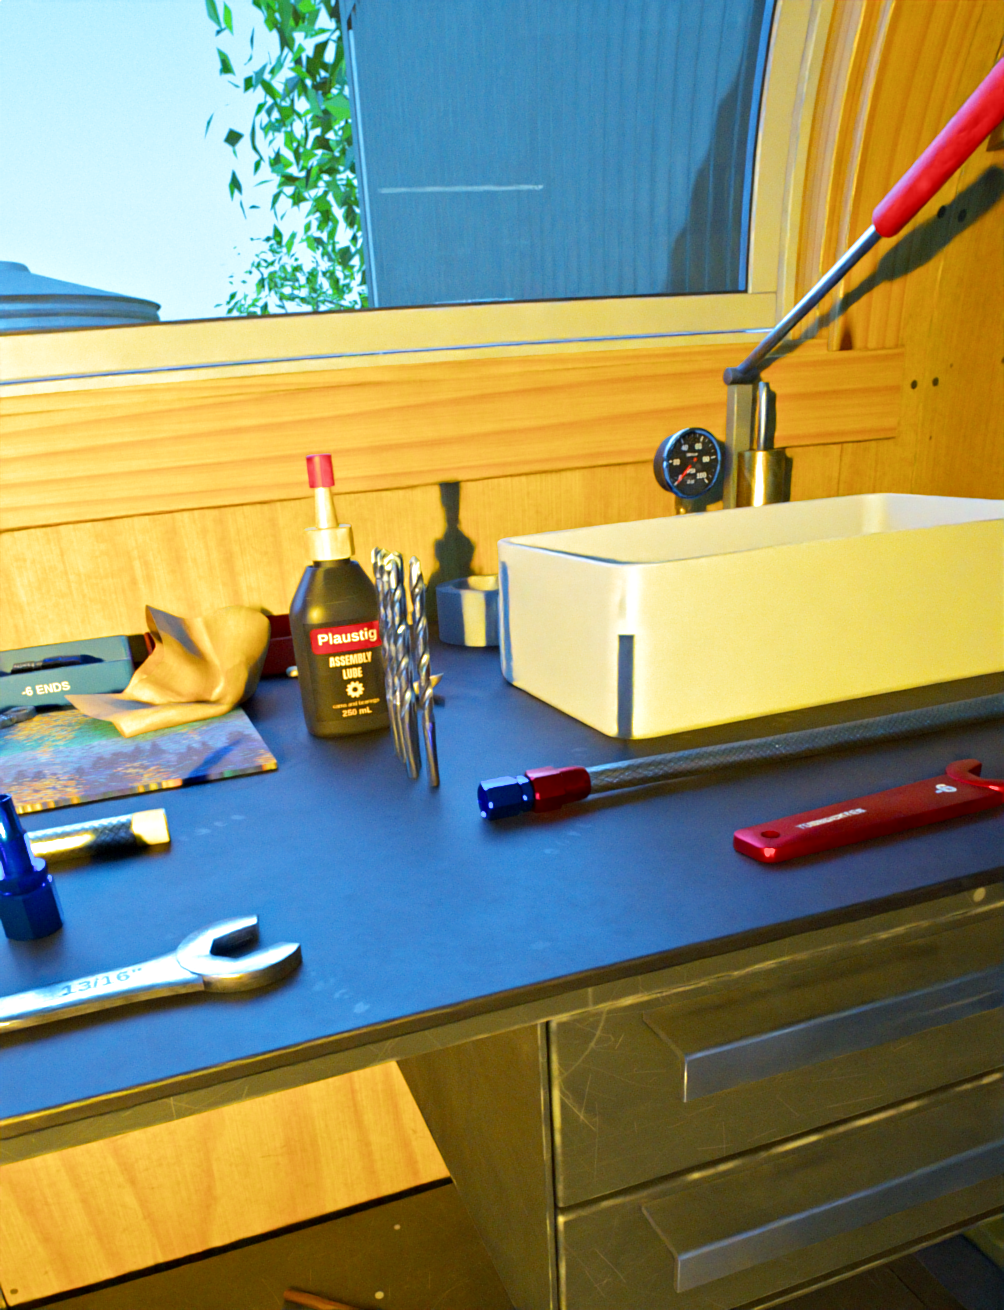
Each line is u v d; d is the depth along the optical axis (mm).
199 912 400
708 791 478
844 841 405
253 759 574
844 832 404
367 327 894
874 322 982
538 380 899
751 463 901
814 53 924
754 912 362
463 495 938
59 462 802
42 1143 336
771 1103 457
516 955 347
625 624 531
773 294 1002
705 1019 400
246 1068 304
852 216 932
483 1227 570
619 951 343
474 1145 548
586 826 451
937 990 411
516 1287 522
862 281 961
